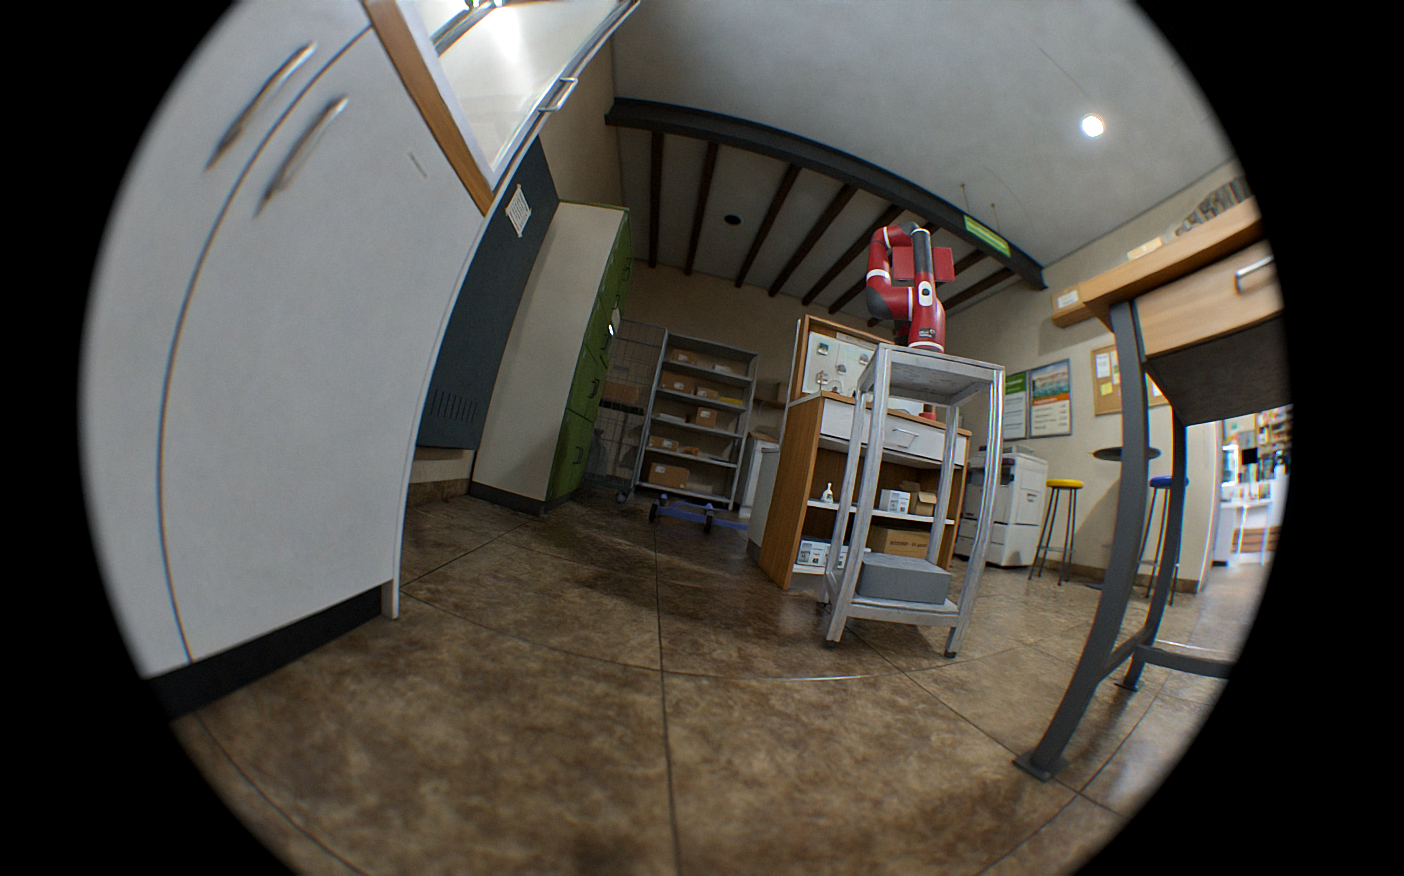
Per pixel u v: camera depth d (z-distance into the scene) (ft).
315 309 0.923
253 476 0.686
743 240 13.259
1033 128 4.172
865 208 9.660
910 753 1.199
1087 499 5.877
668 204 11.940
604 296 6.798
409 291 1.515
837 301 15.877
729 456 15.492
